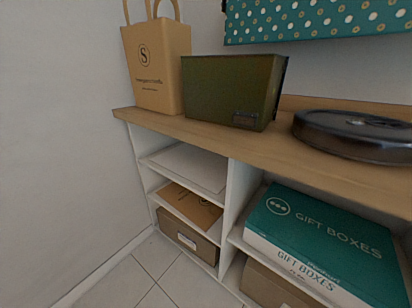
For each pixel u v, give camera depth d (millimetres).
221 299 792
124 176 793
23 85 445
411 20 326
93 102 592
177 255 975
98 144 650
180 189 934
